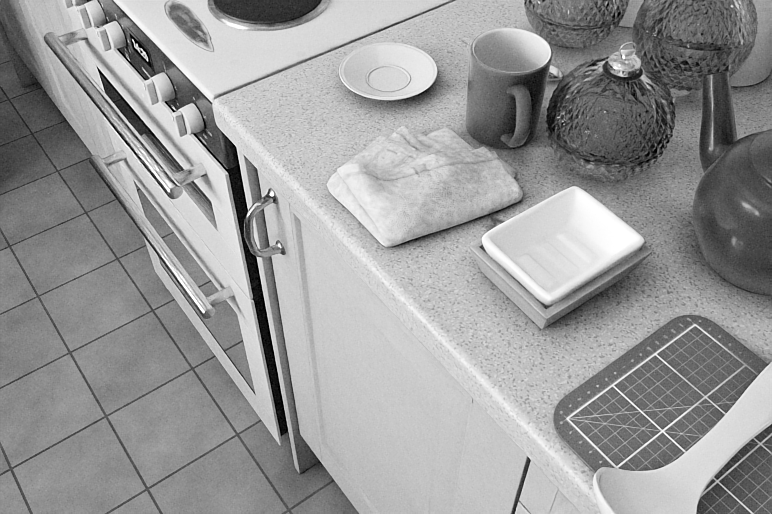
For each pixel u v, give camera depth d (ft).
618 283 2.253
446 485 3.022
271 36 3.154
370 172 2.375
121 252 6.363
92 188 6.871
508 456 2.384
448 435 2.757
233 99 2.839
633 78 2.283
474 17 3.200
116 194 4.463
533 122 2.597
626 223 2.413
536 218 2.232
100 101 3.668
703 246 2.202
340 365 3.401
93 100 3.705
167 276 5.468
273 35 3.158
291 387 4.328
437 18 3.196
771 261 2.023
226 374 5.575
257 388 4.624
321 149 2.652
